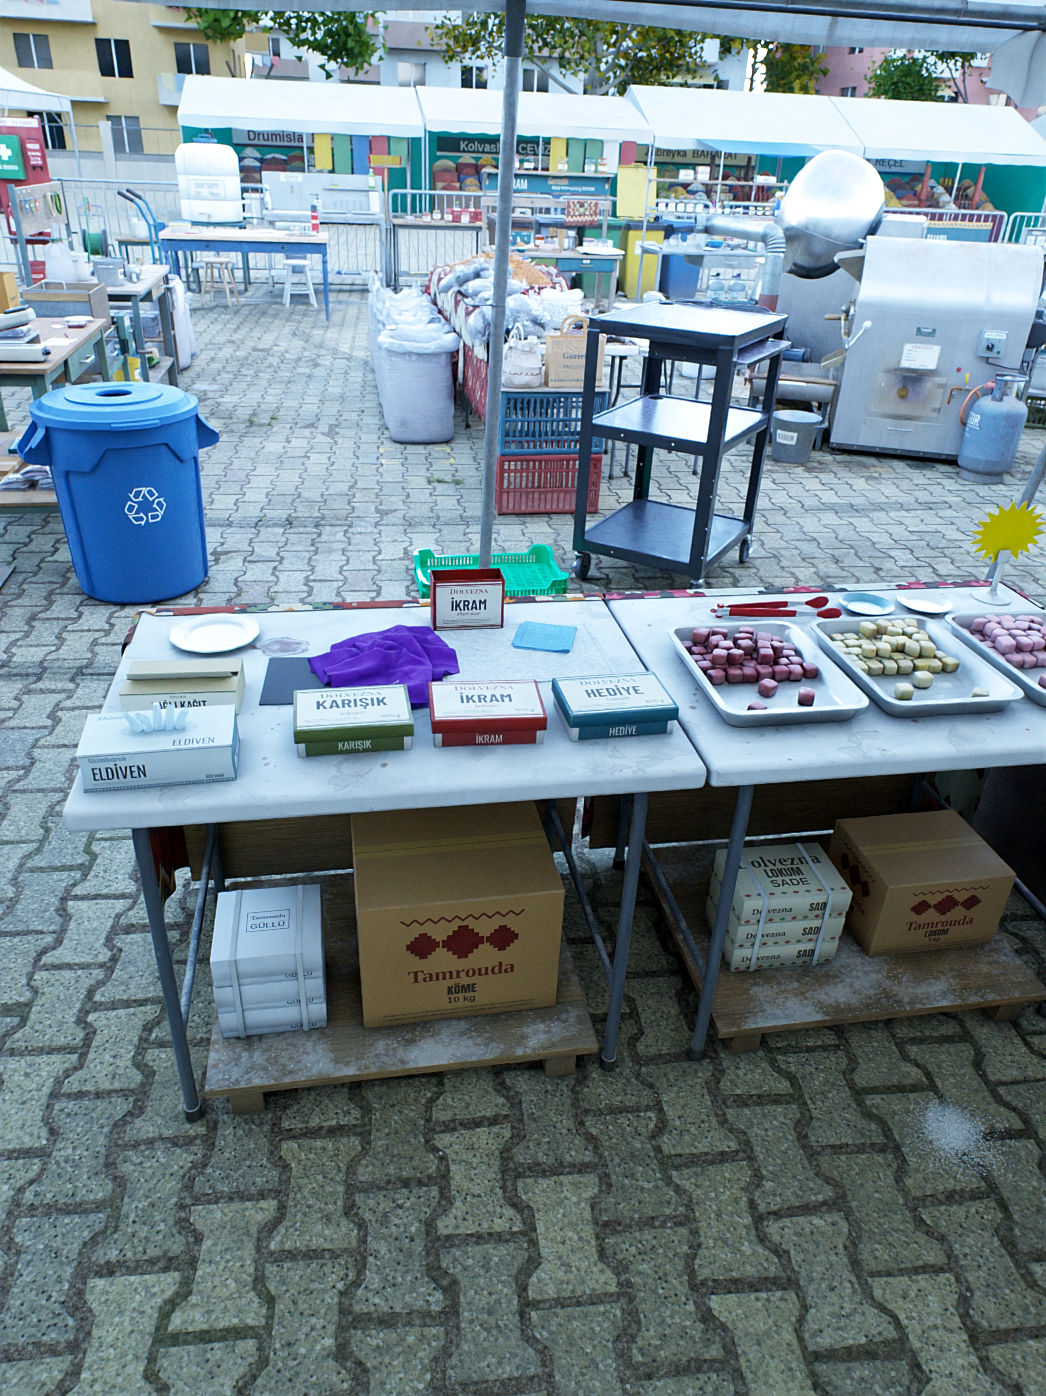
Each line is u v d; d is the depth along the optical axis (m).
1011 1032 2.049
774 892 1.980
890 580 4.268
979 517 5.093
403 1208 1.657
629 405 4.067
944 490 5.496
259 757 1.519
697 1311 1.530
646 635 1.961
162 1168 1.705
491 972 1.869
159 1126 1.776
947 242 5.650
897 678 1.834
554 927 1.841
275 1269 1.559
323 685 1.723
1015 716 1.727
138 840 1.467
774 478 5.573
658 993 2.106
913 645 1.860
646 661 1.869
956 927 2.107
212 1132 1.772
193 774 1.442
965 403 5.570
